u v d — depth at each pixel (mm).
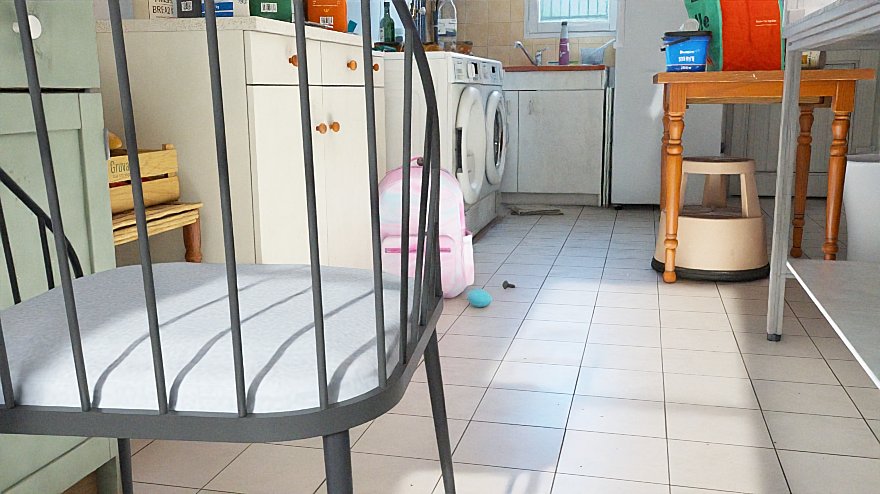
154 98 1902
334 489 647
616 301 2742
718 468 1536
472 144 3792
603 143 4991
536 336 2360
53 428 640
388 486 1474
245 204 1896
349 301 810
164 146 1808
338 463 647
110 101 1931
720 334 2367
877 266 2175
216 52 562
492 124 3994
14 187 914
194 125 1890
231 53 1836
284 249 2030
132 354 675
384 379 675
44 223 959
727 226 2968
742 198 3015
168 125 1906
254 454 1610
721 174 3231
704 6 2970
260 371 651
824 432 1695
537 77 4880
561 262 3367
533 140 4953
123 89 562
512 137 4980
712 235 2979
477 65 3781
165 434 629
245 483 1492
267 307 773
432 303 916
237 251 1923
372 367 690
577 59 5363
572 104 4859
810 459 1573
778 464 1552
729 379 2002
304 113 592
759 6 2865
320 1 2378
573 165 4922
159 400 625
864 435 1680
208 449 1635
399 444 1648
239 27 1821
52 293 852
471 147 3793
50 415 638
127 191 1662
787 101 2179
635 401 1865
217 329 709
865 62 4954
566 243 3782
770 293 2281
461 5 5480
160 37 1871
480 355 2194
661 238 3143
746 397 1886
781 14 2838
